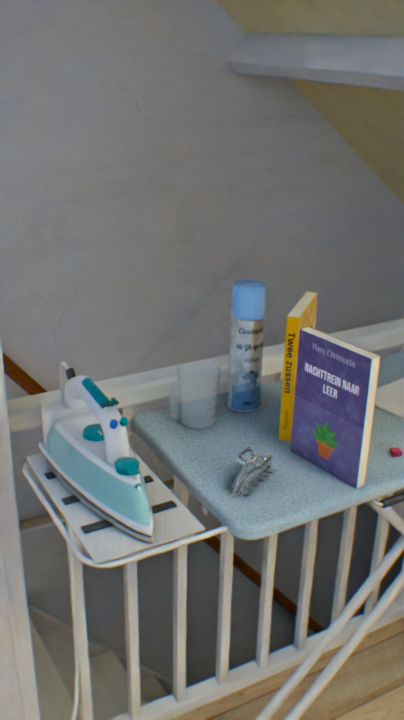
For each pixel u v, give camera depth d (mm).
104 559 963
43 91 2070
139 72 2184
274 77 2404
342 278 2838
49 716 2022
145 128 2254
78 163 2192
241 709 1818
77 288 2330
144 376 1377
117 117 2200
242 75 2347
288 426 1219
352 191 2718
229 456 1183
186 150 2345
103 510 1042
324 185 2649
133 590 1527
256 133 2444
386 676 1916
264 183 2526
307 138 2546
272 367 1476
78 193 2225
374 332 1595
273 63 2100
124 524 1014
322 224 2704
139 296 2446
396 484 1127
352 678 1911
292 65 2027
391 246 2904
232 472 1140
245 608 3150
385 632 2064
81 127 2159
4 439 1212
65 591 2654
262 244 2608
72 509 1063
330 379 1093
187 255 2479
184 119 2305
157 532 1018
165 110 2265
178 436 1238
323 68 1917
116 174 2262
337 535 3273
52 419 1145
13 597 1328
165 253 2437
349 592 3465
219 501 1069
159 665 3021
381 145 2460
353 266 2845
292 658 1853
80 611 1479
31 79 2043
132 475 995
